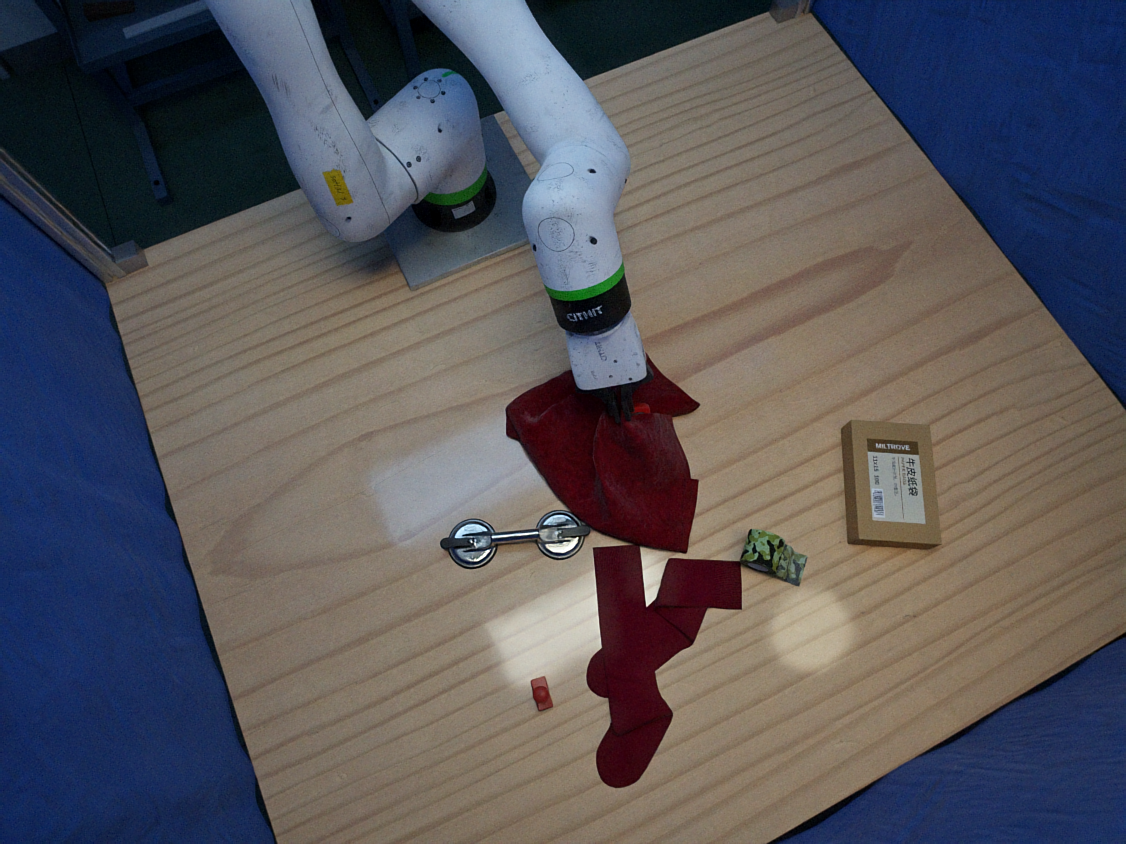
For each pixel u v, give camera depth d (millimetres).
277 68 787
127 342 1209
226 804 896
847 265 1259
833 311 1228
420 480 1129
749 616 1060
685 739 1004
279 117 863
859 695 1023
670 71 1405
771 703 1019
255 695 1023
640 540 1075
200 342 1209
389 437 1152
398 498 1119
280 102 835
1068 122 1060
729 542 1096
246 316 1225
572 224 794
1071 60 1014
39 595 728
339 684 1028
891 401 1173
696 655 1041
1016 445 1148
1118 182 1025
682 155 1337
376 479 1129
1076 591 1071
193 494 1121
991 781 801
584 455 1134
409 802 977
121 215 2259
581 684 1028
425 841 961
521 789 983
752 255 1265
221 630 1052
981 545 1094
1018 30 1067
